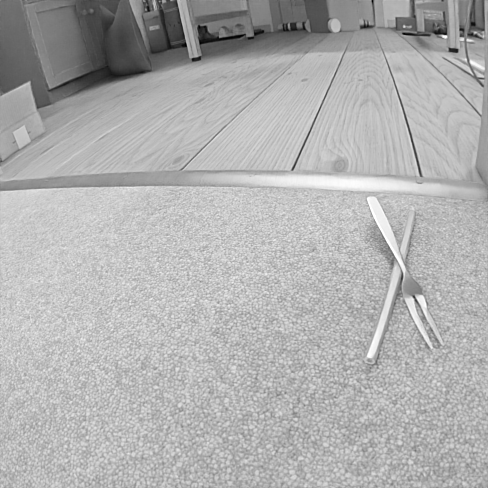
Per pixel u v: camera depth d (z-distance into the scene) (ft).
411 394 0.531
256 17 8.414
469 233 0.829
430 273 0.751
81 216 1.307
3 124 2.485
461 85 2.088
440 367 0.555
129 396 0.636
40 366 0.722
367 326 0.676
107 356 0.728
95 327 0.807
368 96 1.972
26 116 2.738
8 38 4.358
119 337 0.770
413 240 0.856
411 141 1.417
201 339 0.732
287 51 4.247
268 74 2.950
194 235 1.052
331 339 0.671
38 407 0.625
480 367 0.525
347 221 0.975
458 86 2.065
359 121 1.617
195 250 0.991
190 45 4.761
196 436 0.550
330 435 0.509
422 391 0.528
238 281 0.859
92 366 0.708
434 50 3.646
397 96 1.922
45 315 0.869
